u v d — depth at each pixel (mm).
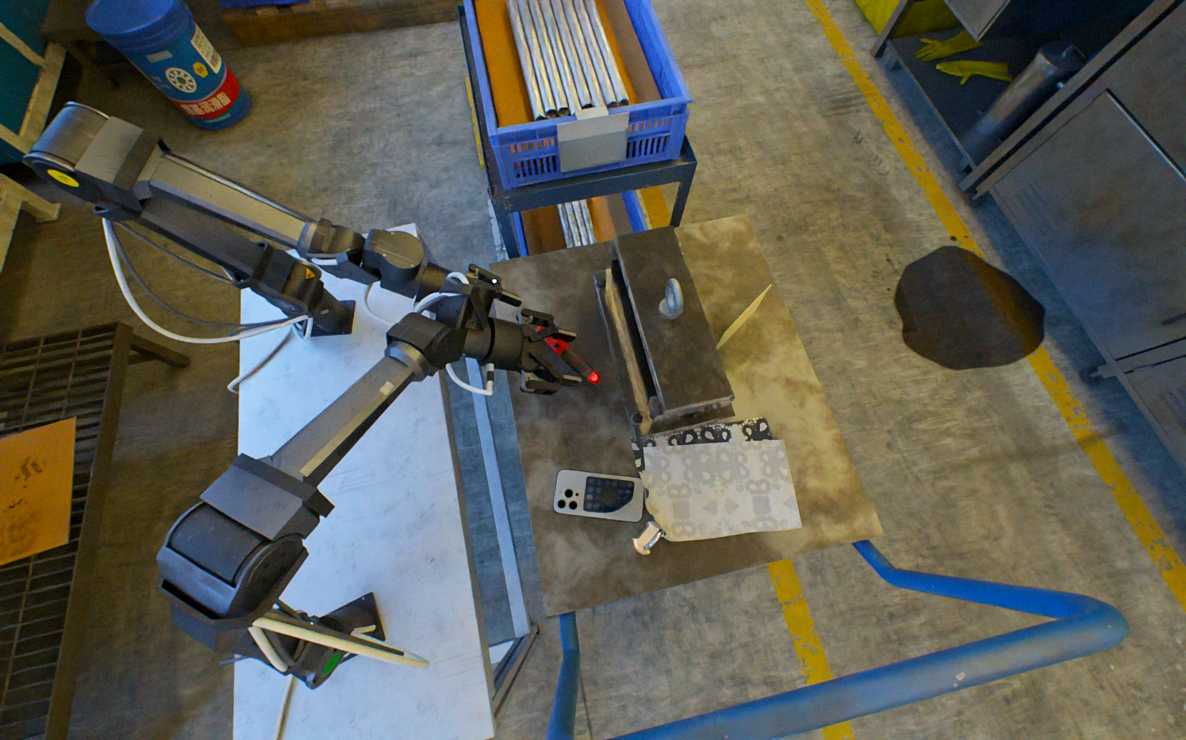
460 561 705
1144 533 1251
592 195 949
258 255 677
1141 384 1271
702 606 1200
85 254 1636
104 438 1147
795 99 1870
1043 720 1101
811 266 1577
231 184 582
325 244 592
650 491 704
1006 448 1341
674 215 1076
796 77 1917
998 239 1608
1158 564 1223
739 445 733
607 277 774
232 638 377
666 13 2079
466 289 527
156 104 1909
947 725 1100
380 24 2045
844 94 1877
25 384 1202
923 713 1110
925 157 1749
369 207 1696
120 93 1936
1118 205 1239
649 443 737
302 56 2006
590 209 1466
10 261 1629
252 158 1792
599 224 1444
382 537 719
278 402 803
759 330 809
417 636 668
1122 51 1188
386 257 575
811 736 1096
